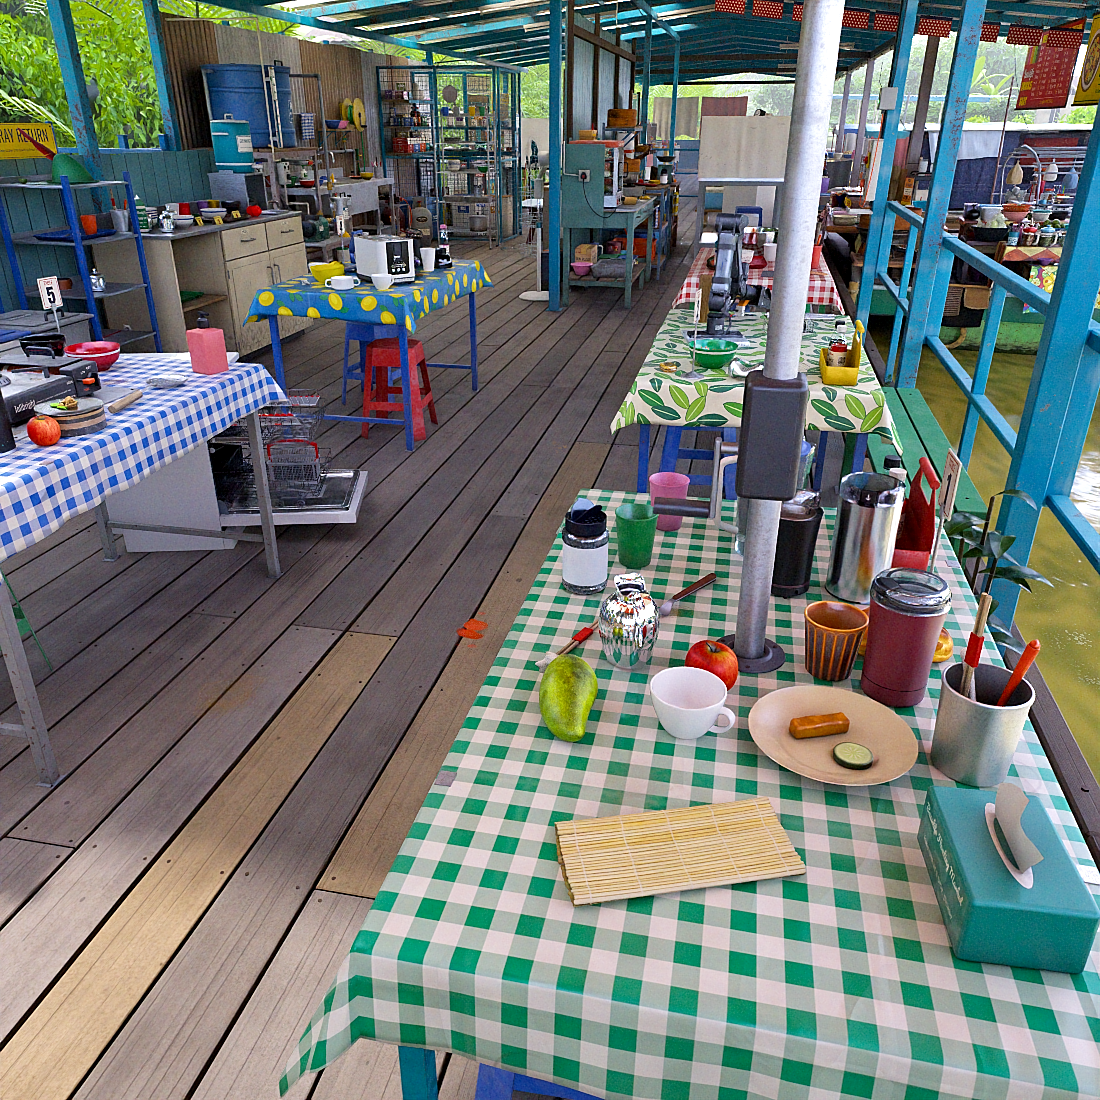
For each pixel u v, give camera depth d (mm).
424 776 2207
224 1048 1565
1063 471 2408
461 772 1077
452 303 8006
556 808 1021
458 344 6520
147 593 3061
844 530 1426
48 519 2029
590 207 7415
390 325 4976
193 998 1652
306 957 1732
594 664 1292
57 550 3371
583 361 6066
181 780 2193
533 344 6532
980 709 1010
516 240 12310
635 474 4115
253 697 2509
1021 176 11211
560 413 4974
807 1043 772
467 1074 1522
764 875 919
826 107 999
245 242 5778
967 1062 750
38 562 3280
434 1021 860
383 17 10350
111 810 2105
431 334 6828
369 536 3487
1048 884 823
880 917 883
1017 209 8868
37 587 3104
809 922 877
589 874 919
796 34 15654
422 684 2566
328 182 8373
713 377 2757
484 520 3662
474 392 5364
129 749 2302
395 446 4459
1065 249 2213
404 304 4038
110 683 2570
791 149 1025
